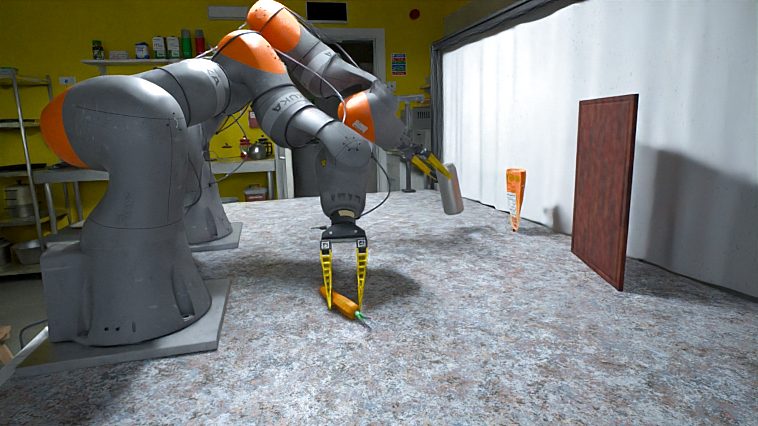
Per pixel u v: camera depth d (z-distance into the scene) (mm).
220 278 991
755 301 1298
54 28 3311
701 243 877
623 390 538
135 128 636
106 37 3398
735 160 807
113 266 666
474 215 1568
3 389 579
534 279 925
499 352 638
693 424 473
